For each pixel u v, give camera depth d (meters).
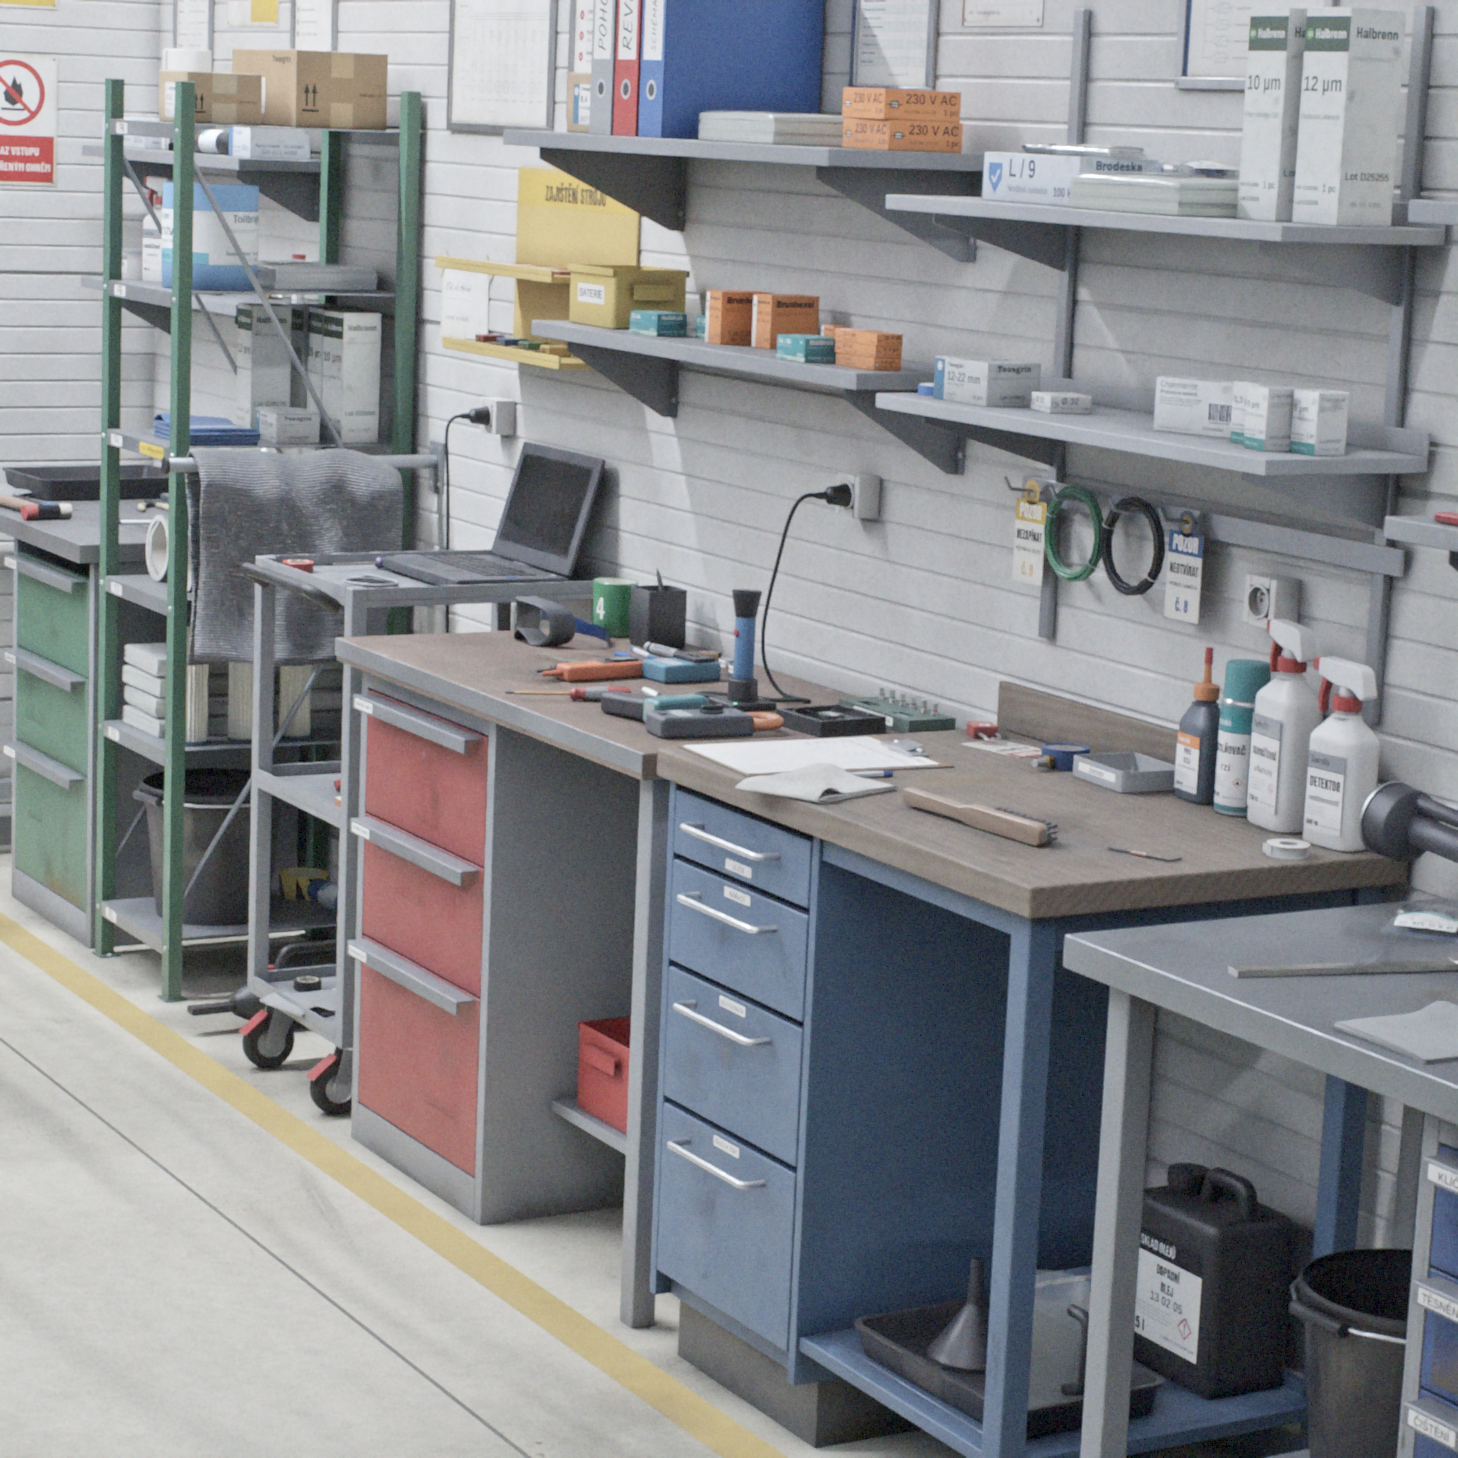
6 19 7.884
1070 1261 4.859
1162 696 4.822
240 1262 5.358
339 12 7.161
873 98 5.036
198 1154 5.893
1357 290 4.296
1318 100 4.203
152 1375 4.872
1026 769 4.827
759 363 5.264
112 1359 4.926
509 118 6.492
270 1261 5.369
